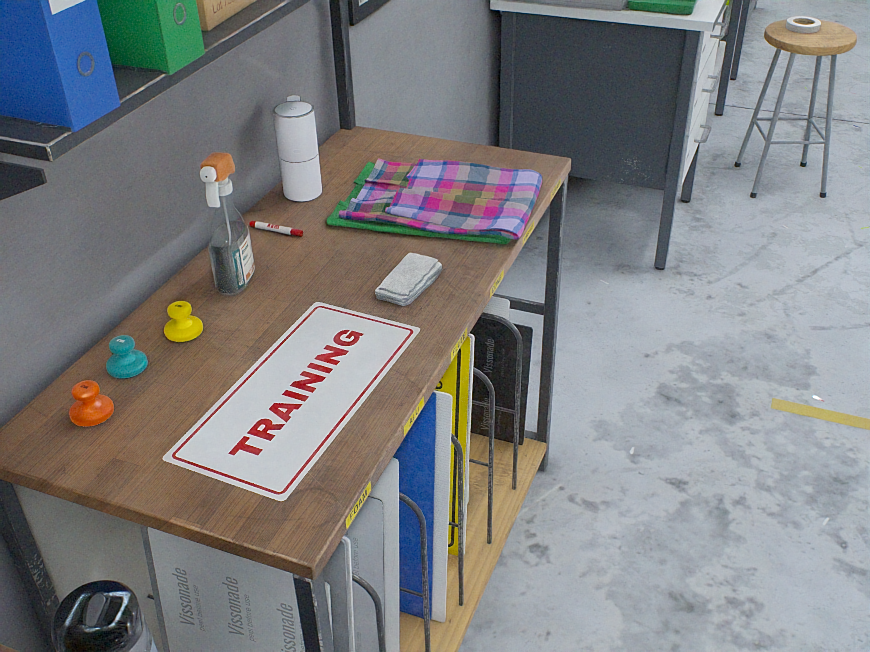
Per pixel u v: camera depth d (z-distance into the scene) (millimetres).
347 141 2117
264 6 1304
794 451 2594
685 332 3048
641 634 2128
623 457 2589
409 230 1767
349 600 1520
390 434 1329
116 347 1423
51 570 1516
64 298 1460
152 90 1087
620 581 2249
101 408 1361
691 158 3308
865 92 4604
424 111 2702
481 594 2108
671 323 3090
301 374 1442
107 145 1479
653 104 3046
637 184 3225
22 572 1451
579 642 2115
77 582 1586
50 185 1382
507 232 1728
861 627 2131
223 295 1624
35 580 1456
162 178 1628
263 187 1951
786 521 2390
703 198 3772
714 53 3304
